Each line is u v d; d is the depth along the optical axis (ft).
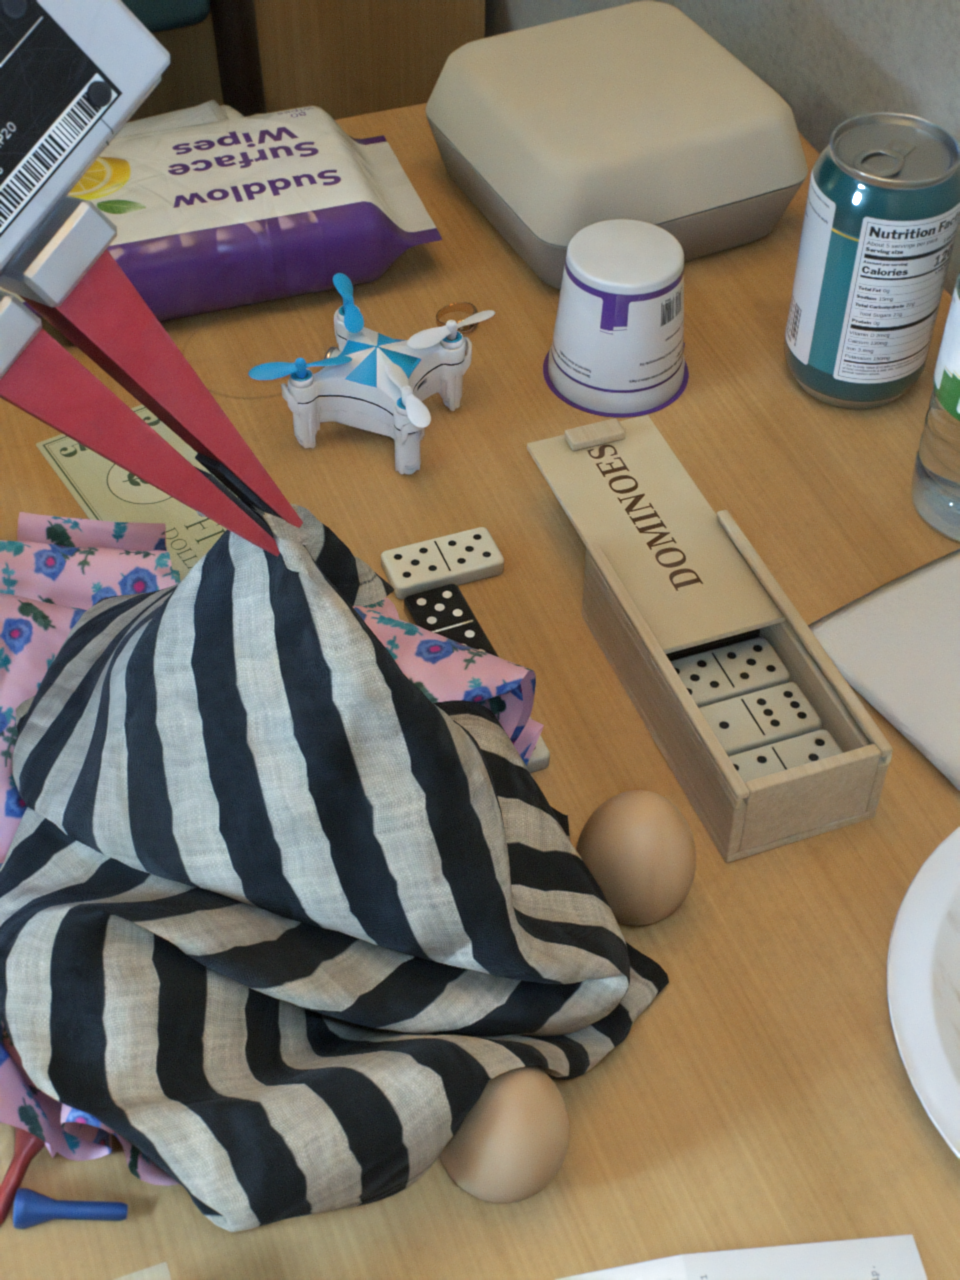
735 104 2.929
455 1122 1.753
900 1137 1.951
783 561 2.557
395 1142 1.716
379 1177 1.731
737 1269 1.822
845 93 3.351
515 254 3.056
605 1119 1.961
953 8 2.967
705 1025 2.043
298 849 1.778
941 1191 1.909
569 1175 1.916
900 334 2.663
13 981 1.747
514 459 2.698
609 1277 1.817
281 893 1.808
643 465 2.516
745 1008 2.058
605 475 2.501
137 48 1.429
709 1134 1.951
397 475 2.671
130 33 1.422
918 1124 1.962
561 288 2.730
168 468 1.576
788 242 3.090
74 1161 1.920
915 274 2.589
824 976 2.089
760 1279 1.817
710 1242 1.868
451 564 2.507
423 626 2.425
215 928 1.785
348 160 2.936
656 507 2.458
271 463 2.685
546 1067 1.841
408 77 4.860
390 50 4.786
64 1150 1.896
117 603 2.145
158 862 1.825
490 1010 1.880
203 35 4.570
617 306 2.650
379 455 2.701
